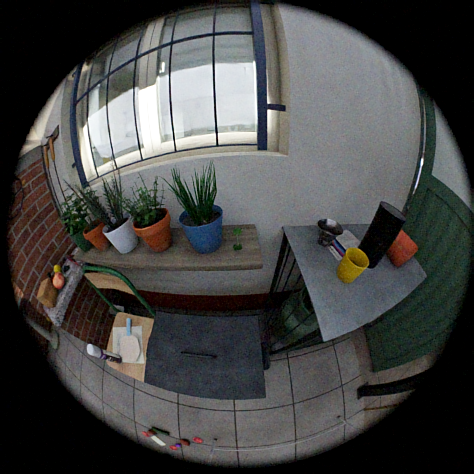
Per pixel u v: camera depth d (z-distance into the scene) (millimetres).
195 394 221
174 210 476
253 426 283
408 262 303
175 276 736
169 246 413
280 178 421
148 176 386
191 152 439
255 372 294
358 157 353
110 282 446
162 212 408
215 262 368
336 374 519
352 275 280
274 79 273
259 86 257
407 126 183
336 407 266
